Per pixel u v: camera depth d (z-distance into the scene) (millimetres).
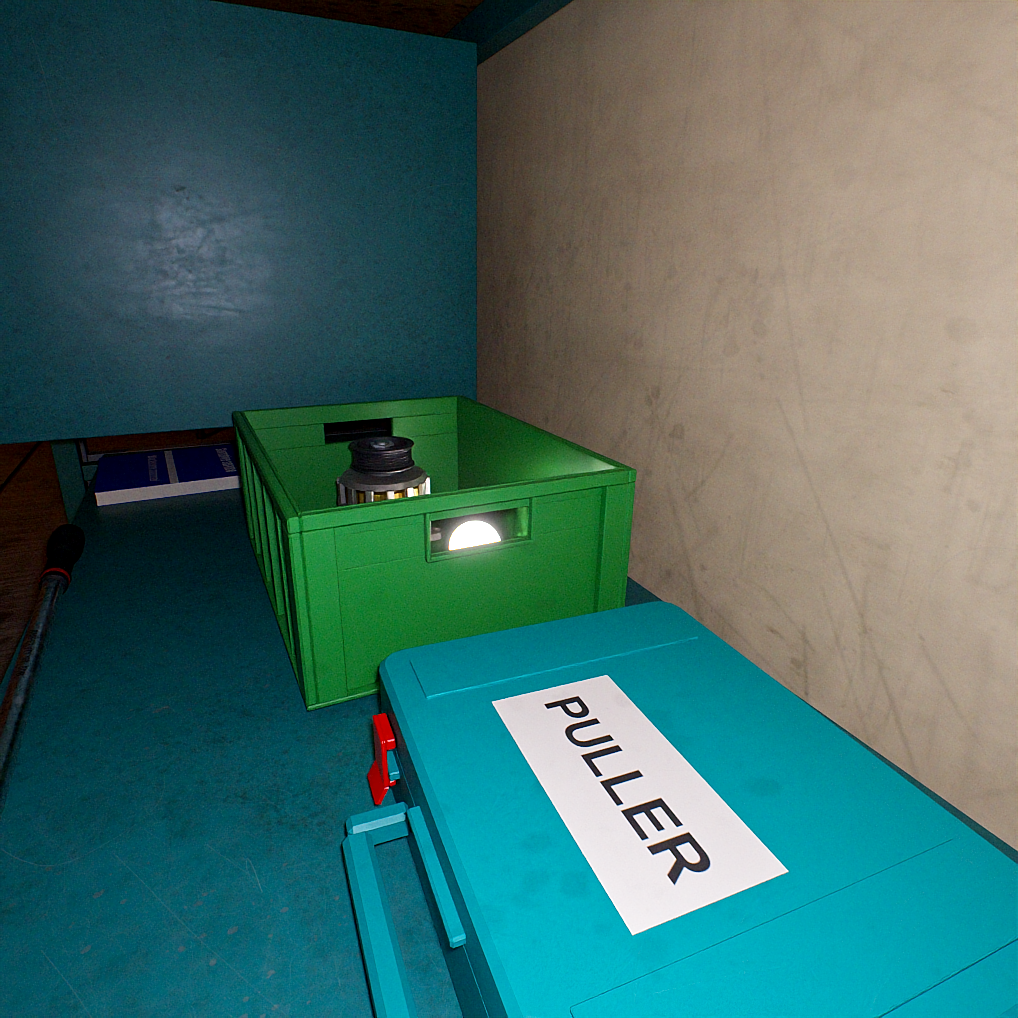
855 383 498
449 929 281
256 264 827
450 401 895
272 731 497
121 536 847
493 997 246
